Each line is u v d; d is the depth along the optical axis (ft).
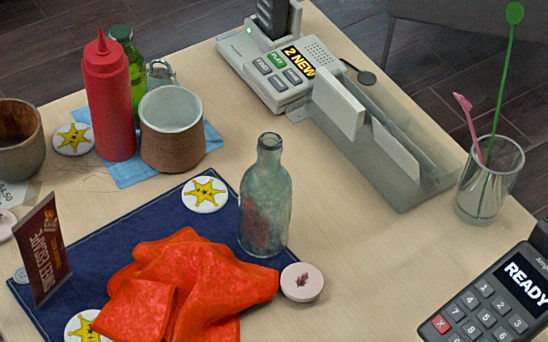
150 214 3.412
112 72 3.192
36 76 8.029
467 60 8.465
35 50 8.247
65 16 8.573
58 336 3.055
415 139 3.754
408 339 3.134
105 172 3.551
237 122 3.764
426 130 3.791
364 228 3.438
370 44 8.541
